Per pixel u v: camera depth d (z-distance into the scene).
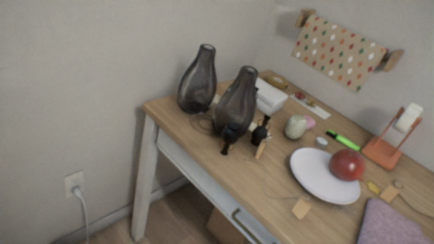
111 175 1.112
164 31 0.891
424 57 0.896
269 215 0.629
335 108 1.158
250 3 1.111
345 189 0.753
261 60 1.352
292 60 1.239
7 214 0.852
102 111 0.898
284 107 1.057
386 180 0.845
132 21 0.789
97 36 0.740
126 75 0.885
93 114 0.879
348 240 0.623
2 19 0.564
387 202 0.763
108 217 1.245
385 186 0.819
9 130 0.709
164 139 0.880
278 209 0.649
